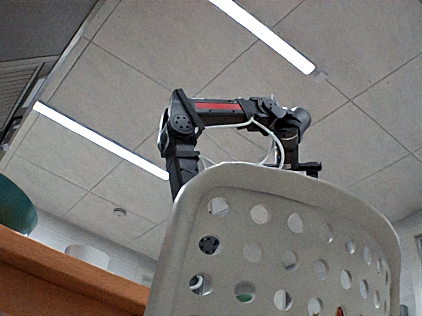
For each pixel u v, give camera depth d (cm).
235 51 213.0
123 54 220.2
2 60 121.8
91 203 333.8
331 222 58.5
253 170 56.2
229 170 56.0
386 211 306.9
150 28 206.6
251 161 276.9
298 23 197.0
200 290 71.7
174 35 208.7
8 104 150.5
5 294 52.6
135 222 349.2
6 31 110.2
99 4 124.1
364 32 196.3
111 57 222.3
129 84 235.9
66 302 57.7
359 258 59.8
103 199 327.5
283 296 351.6
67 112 257.1
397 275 73.4
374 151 259.0
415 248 290.1
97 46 217.4
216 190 56.0
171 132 88.1
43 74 144.3
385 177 277.1
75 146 281.5
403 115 233.9
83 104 250.7
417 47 198.5
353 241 60.2
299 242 55.2
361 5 185.6
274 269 52.6
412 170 269.2
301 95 230.9
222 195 55.7
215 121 98.9
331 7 188.4
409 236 298.8
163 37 210.2
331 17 192.4
